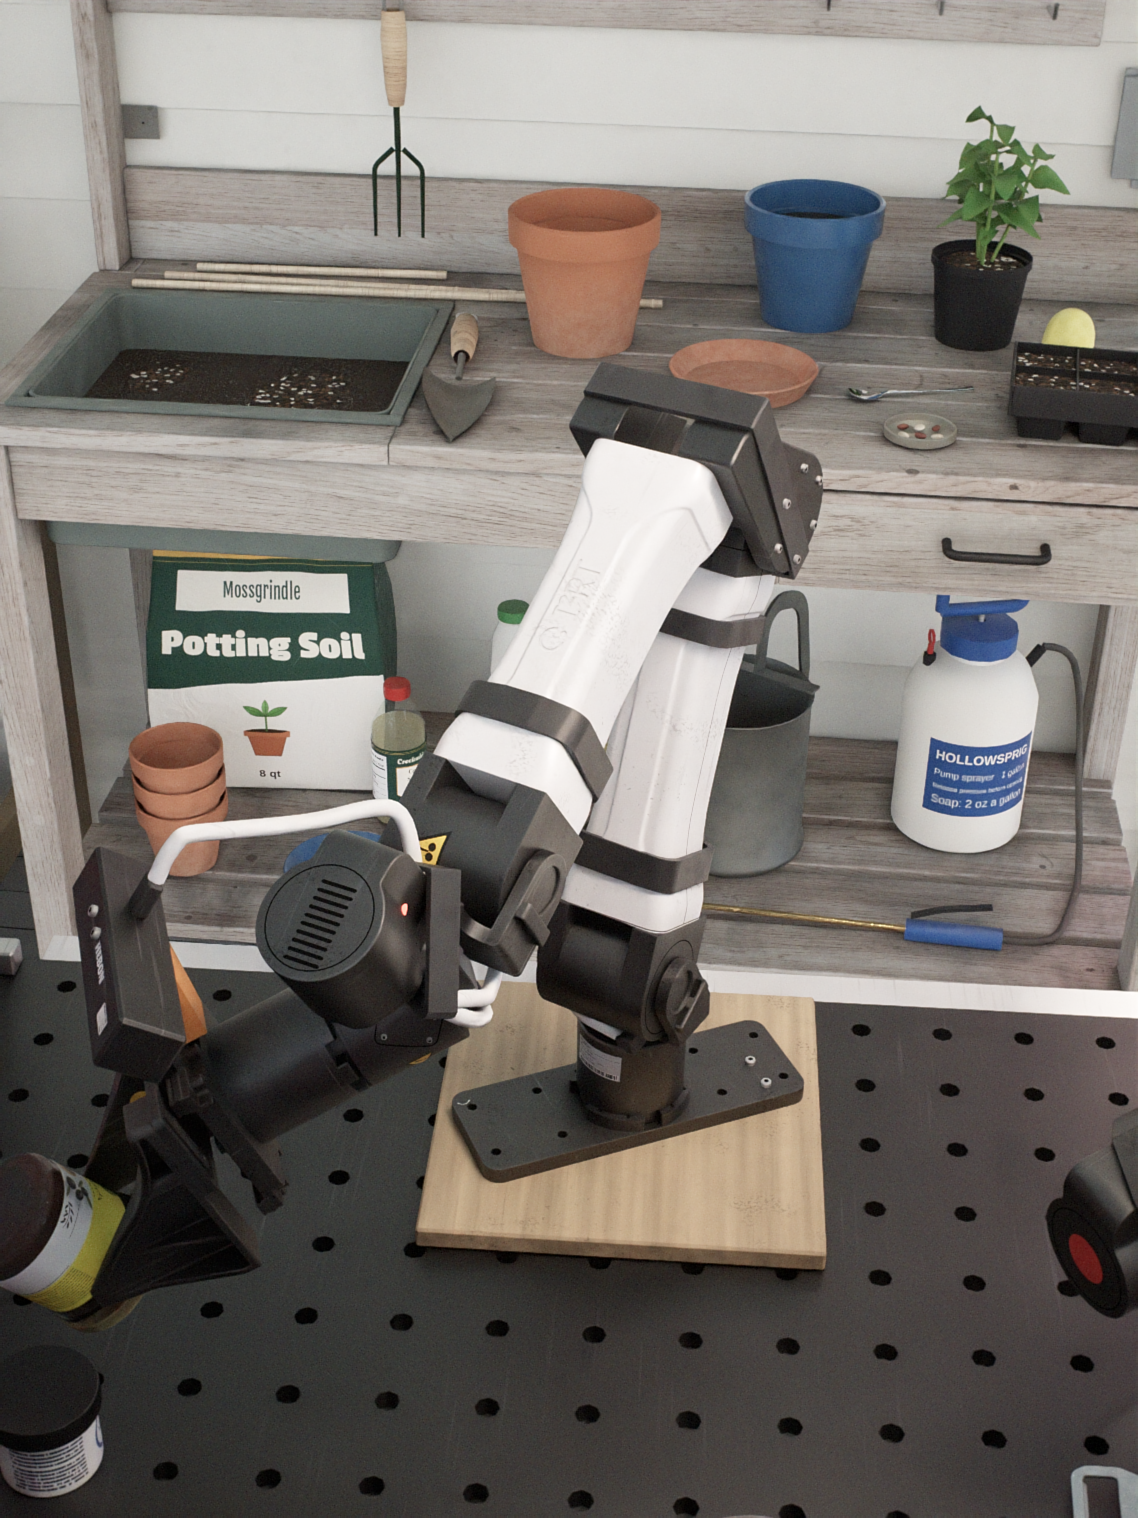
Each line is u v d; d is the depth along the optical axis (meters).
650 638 0.988
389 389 2.296
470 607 2.734
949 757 2.446
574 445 2.021
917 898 2.442
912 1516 0.976
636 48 2.334
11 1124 1.203
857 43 2.305
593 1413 1.034
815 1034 1.261
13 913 2.802
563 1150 1.155
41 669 2.227
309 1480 0.990
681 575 0.993
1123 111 2.289
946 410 2.108
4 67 2.421
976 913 2.417
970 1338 1.071
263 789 2.630
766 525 1.016
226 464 2.062
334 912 0.843
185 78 2.404
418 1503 0.980
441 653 2.780
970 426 2.073
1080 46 2.280
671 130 2.380
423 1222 1.120
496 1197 1.137
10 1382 0.977
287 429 2.048
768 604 2.686
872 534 2.010
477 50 2.354
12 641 2.189
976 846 2.507
